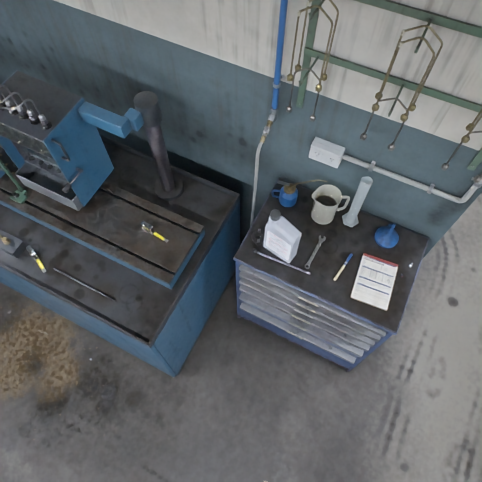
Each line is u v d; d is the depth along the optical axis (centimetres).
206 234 198.0
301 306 187.1
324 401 241.2
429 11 112.6
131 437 233.4
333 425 235.5
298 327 212.4
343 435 233.1
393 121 146.9
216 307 266.9
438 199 167.2
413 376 247.1
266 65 153.1
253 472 225.3
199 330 245.8
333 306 175.2
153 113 159.7
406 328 260.0
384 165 166.0
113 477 224.7
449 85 126.7
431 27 110.1
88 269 190.3
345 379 246.6
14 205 196.5
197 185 210.5
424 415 237.5
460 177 153.1
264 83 160.5
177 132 214.8
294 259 183.0
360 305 173.4
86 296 184.5
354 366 234.0
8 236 192.4
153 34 166.9
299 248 185.4
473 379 246.1
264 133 164.2
